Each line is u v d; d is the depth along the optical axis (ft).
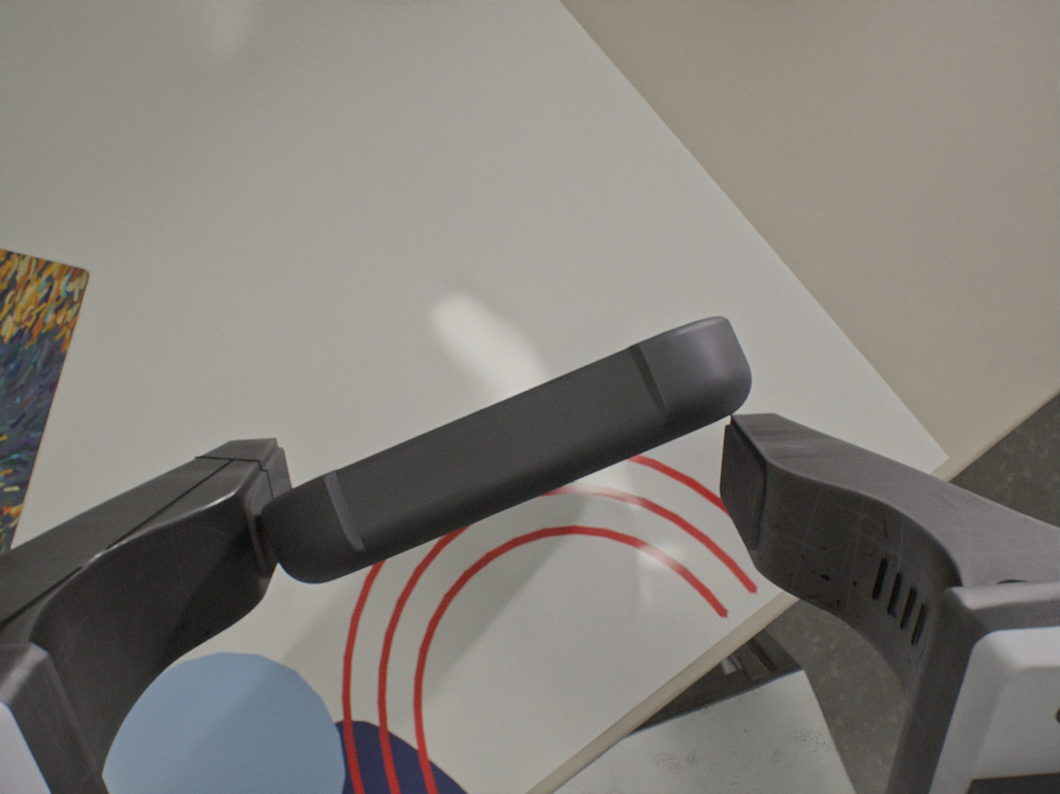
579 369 0.332
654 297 0.852
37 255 0.905
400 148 0.885
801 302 0.841
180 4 0.919
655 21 0.879
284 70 0.903
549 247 0.864
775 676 1.792
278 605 0.853
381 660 0.840
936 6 0.858
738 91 0.866
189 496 0.348
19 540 0.879
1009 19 0.852
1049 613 0.202
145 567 0.322
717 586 0.823
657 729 1.788
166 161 0.904
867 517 0.330
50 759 0.202
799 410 0.831
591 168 0.868
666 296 0.851
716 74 0.869
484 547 0.843
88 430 0.884
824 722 1.764
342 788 0.832
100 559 0.301
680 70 0.872
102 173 0.908
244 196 0.894
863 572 0.340
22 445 0.886
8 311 0.900
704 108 0.867
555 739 0.821
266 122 0.899
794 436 0.393
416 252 0.874
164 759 0.848
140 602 0.323
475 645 0.835
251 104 0.902
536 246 0.865
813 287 0.843
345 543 0.329
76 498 0.878
